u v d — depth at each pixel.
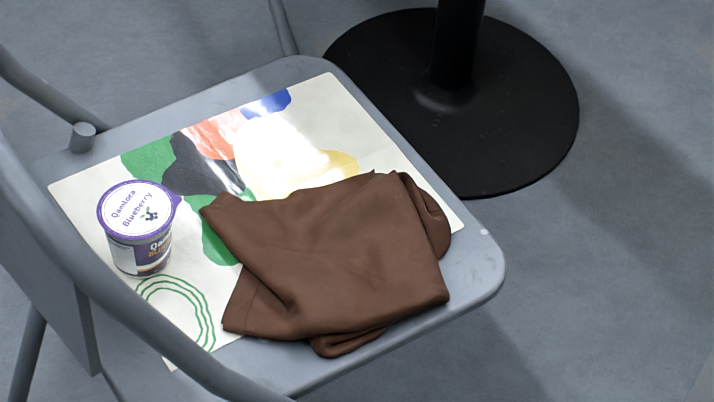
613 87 1.927
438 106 1.833
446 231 1.088
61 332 0.796
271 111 1.196
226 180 1.130
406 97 1.849
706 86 1.944
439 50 1.775
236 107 1.197
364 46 1.934
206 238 1.081
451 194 1.139
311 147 1.166
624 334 1.601
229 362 0.996
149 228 0.998
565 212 1.740
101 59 1.889
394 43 1.940
